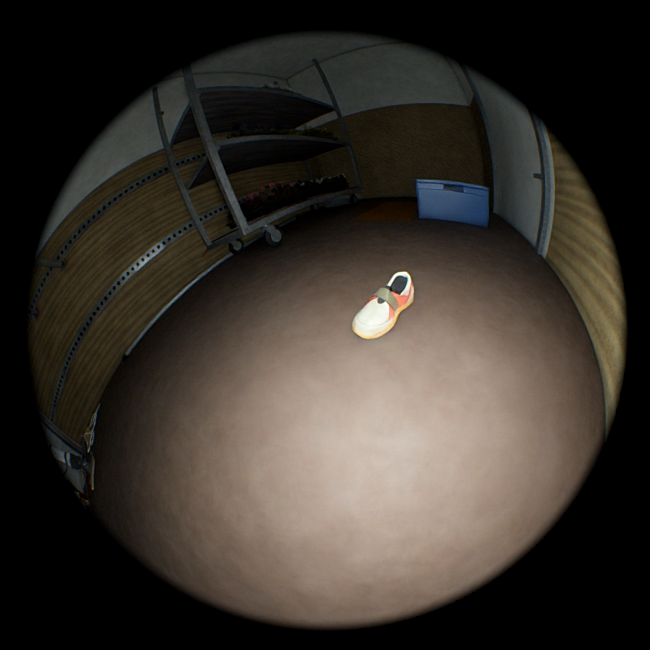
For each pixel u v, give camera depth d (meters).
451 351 0.213
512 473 0.068
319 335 0.308
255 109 0.419
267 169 1.183
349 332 0.294
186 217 0.837
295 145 0.715
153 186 0.497
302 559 0.070
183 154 0.528
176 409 0.262
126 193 0.338
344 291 0.383
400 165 1.222
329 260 0.526
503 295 0.243
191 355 0.381
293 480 0.152
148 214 0.577
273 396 0.244
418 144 0.912
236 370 0.300
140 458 0.170
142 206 0.507
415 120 0.678
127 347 0.686
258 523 0.110
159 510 0.087
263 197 0.712
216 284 0.738
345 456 0.163
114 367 0.585
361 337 0.280
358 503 0.120
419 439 0.152
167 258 0.835
